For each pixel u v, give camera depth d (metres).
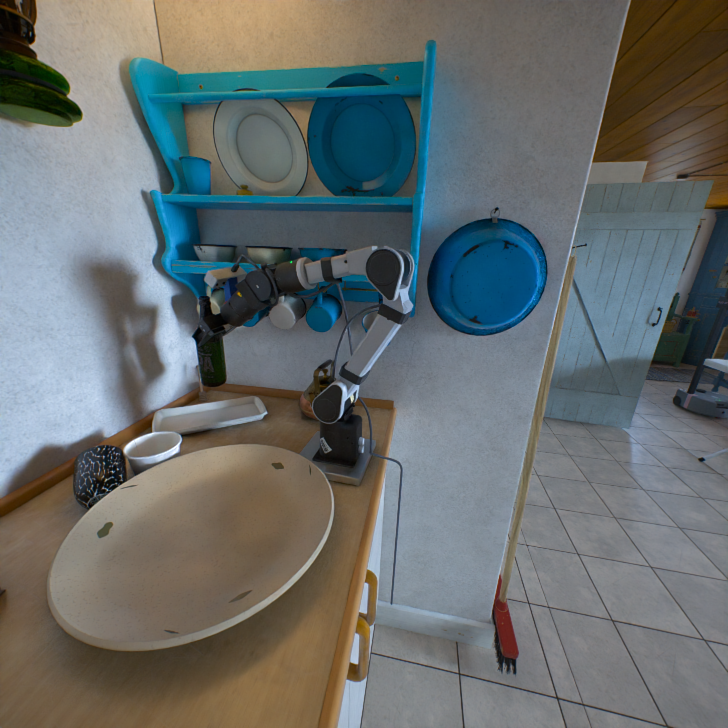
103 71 0.669
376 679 1.099
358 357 0.600
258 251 0.785
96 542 0.470
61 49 0.595
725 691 1.117
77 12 0.617
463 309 0.753
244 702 0.333
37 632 0.389
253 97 0.688
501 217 0.777
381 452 0.750
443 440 0.986
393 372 0.946
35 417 0.598
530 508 1.863
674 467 2.294
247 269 0.789
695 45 1.090
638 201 2.306
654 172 2.591
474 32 0.684
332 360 0.920
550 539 1.664
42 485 0.603
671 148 2.046
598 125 0.695
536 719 1.024
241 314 0.674
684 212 2.247
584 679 1.124
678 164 2.375
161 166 0.822
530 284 0.711
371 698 1.053
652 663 1.179
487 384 0.909
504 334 0.859
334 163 0.781
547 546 1.624
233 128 0.765
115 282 0.726
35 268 0.579
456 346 0.891
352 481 0.638
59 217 0.609
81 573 0.423
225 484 0.614
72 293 0.641
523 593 1.393
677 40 1.065
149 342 0.827
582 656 1.187
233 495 0.588
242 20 0.750
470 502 1.037
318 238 0.866
